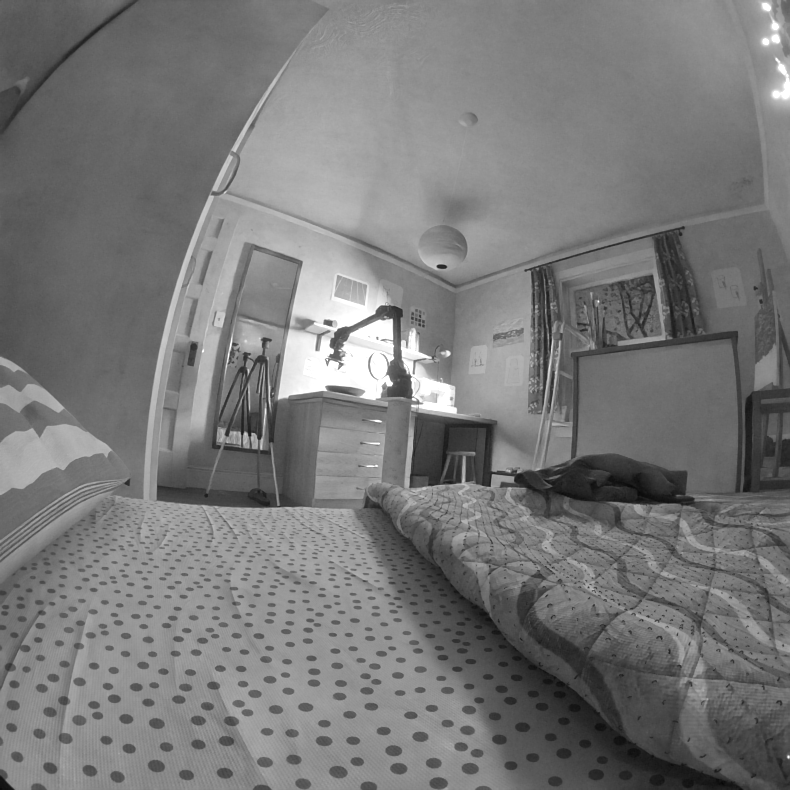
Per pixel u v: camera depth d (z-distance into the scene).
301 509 0.522
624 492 0.521
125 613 0.127
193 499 1.669
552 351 1.271
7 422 0.114
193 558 0.243
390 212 2.566
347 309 2.895
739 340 1.534
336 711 0.104
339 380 2.801
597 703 0.078
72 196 0.348
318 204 2.476
